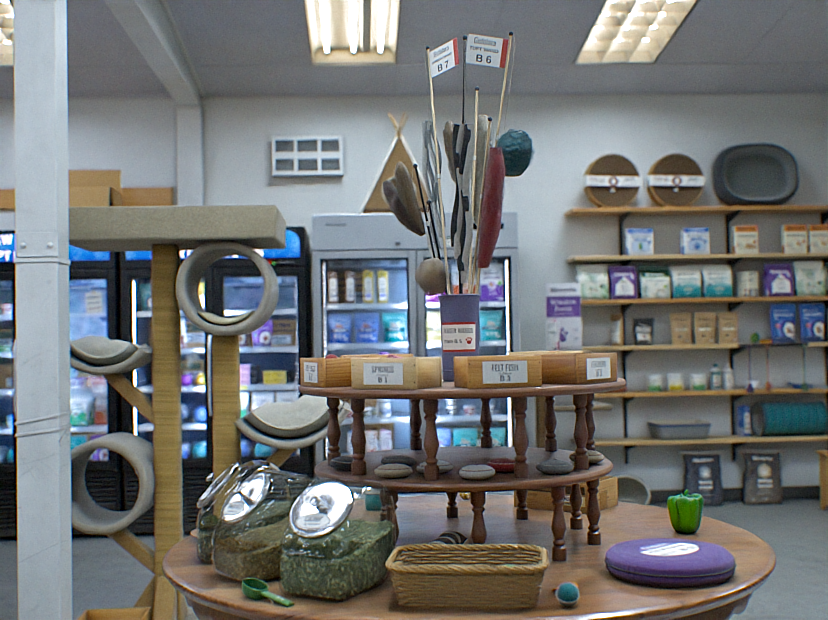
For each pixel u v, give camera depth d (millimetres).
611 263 7622
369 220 6676
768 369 7662
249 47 6673
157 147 7466
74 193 6759
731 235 7677
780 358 7669
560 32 6565
